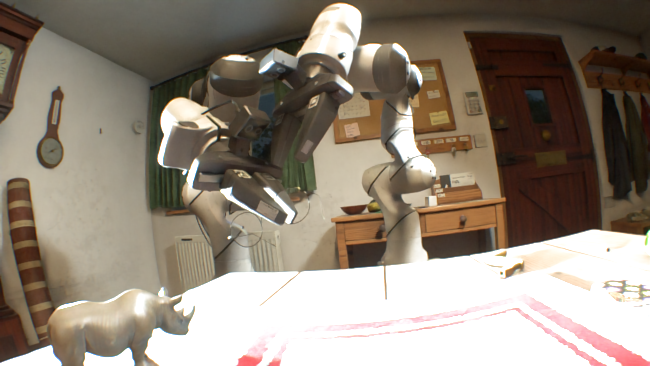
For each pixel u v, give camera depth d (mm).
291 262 1808
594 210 1423
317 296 313
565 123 1520
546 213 1537
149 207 2057
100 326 114
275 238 1714
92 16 1062
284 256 1818
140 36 1461
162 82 2022
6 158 781
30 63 867
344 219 1388
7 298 668
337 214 1764
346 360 156
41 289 776
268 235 1721
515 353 119
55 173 1158
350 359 156
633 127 1235
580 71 1439
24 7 637
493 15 1599
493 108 1623
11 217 729
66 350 87
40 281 789
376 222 1372
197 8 1376
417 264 410
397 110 854
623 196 1330
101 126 1565
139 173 1972
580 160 1467
